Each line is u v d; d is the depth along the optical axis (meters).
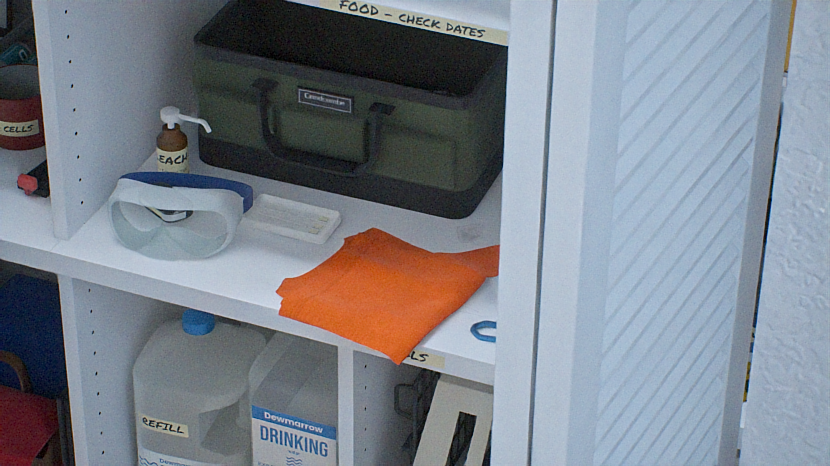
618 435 1.778
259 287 2.521
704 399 2.007
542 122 1.507
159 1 2.680
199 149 2.736
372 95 2.587
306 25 2.798
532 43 1.476
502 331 1.614
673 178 1.712
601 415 1.715
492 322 2.459
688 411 1.951
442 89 2.773
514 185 1.541
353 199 2.677
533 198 1.543
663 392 1.871
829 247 1.876
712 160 1.794
